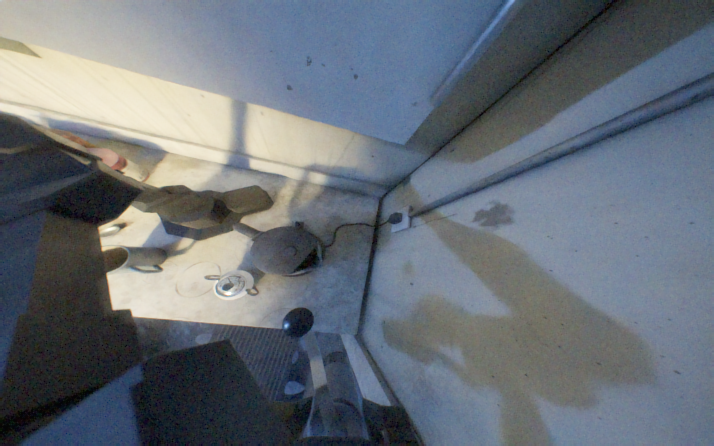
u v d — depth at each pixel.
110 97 0.363
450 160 0.322
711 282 0.084
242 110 0.345
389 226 0.507
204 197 0.420
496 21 0.066
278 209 0.531
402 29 0.076
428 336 0.238
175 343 0.955
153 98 0.348
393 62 0.089
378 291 0.436
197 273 0.413
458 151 0.307
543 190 0.163
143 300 0.371
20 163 0.103
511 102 0.231
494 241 0.192
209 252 0.439
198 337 0.986
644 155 0.114
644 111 0.111
